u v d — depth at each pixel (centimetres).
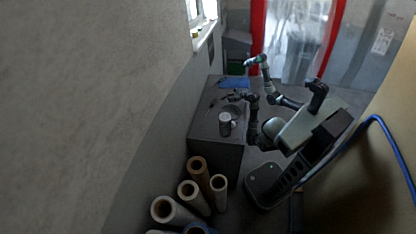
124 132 44.1
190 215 76.5
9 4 8.9
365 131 62.2
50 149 20.9
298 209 142.1
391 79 41.5
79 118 27.9
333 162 95.8
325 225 86.1
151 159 61.1
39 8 14.0
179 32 74.1
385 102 46.6
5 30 9.8
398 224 27.4
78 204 26.4
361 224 49.7
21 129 15.1
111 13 31.1
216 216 151.9
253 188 145.7
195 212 147.8
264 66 107.4
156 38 54.7
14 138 13.8
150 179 60.6
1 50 10.1
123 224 42.1
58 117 22.6
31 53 15.2
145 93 53.5
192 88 106.2
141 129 53.1
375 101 54.1
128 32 39.3
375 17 147.6
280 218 139.7
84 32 25.2
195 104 117.0
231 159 111.9
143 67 50.0
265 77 112.7
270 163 161.9
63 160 23.8
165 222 50.5
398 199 31.6
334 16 181.4
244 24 245.7
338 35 203.0
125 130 44.5
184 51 84.4
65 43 21.5
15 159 13.8
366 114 61.9
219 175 86.9
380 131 49.9
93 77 30.5
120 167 42.5
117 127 40.8
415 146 28.1
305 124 62.6
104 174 35.8
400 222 26.8
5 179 11.6
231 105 117.5
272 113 246.1
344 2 157.0
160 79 62.8
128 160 46.4
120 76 39.7
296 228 128.4
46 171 19.6
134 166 49.7
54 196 20.6
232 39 208.1
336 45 217.8
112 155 39.1
